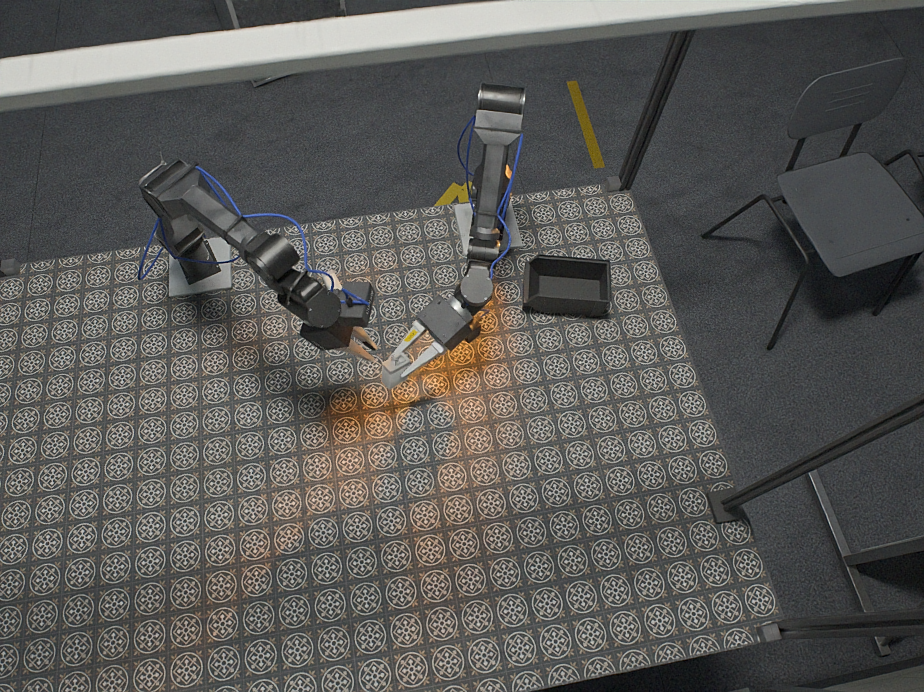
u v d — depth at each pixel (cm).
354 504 126.2
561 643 116.0
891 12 321.1
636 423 133.8
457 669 114.0
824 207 212.6
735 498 120.8
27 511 124.8
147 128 282.6
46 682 112.2
